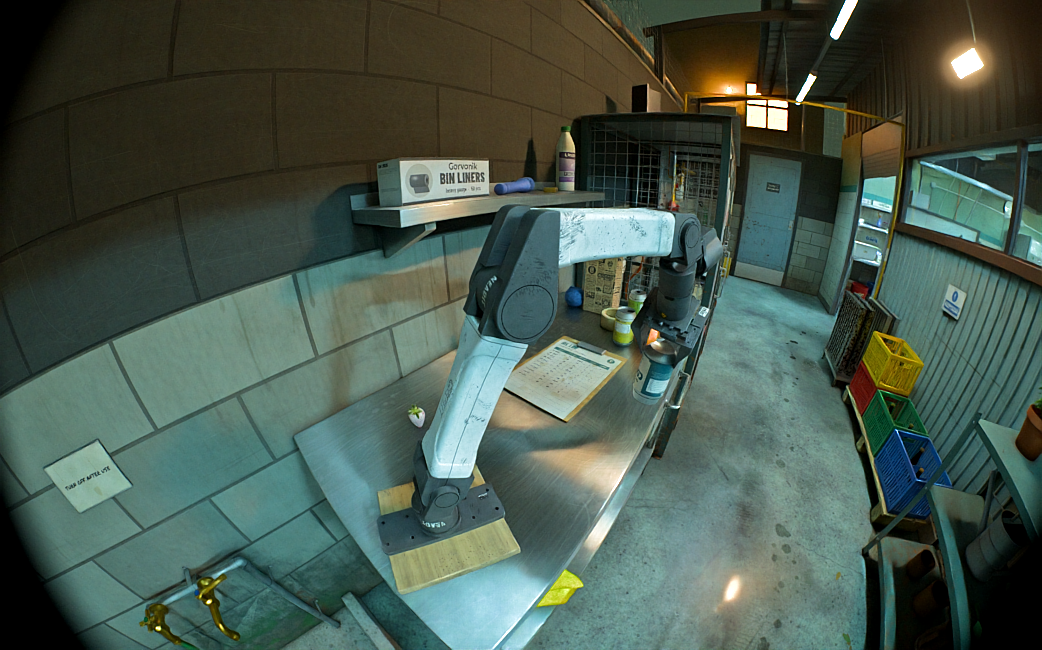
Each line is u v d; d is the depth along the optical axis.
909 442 0.816
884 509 0.690
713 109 4.506
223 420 0.415
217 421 0.404
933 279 0.987
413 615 0.736
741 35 3.720
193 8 0.176
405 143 0.636
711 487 1.233
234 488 0.429
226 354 0.417
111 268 0.211
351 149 0.539
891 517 0.640
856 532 0.733
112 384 0.219
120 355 0.235
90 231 0.166
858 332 1.567
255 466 0.475
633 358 0.871
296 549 0.557
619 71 1.396
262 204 0.426
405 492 0.446
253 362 0.466
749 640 0.530
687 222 0.365
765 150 3.578
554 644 0.668
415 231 0.563
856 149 2.321
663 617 0.712
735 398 1.838
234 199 0.380
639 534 1.067
